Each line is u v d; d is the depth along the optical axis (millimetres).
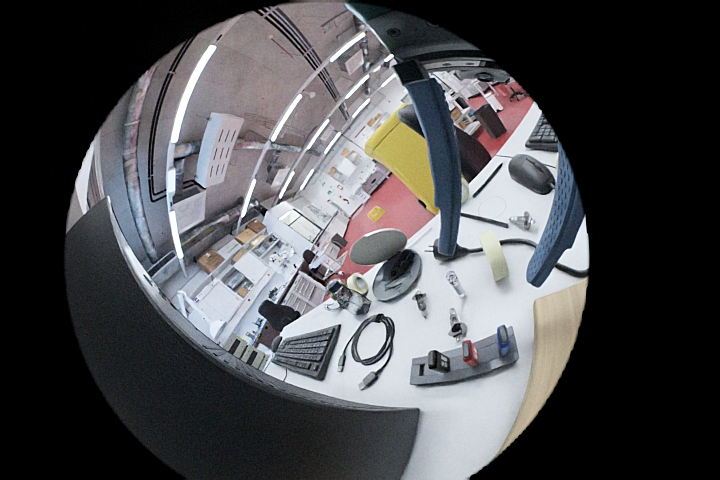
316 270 3557
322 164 6609
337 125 5156
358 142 5493
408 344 162
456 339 97
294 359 380
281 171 3786
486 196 142
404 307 216
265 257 4130
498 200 114
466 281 136
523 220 61
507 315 62
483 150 235
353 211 7773
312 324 508
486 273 110
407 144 1127
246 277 3408
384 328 224
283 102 2037
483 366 53
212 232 2662
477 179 172
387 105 3861
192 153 1213
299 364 322
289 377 355
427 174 1242
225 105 1109
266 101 1686
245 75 773
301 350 378
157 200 1155
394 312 229
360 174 6412
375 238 268
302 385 279
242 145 2068
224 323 1966
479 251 128
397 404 104
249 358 738
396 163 1288
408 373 128
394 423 57
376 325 246
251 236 3858
